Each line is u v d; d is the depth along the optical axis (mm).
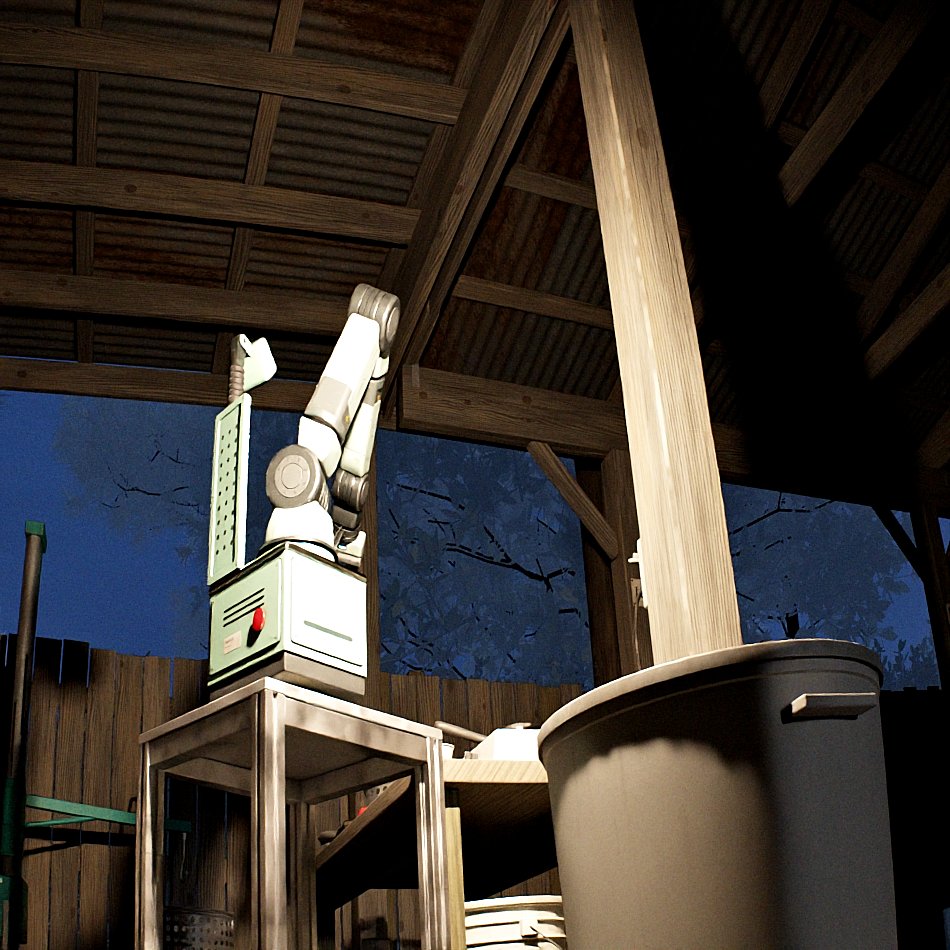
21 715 3474
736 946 992
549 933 1857
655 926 1044
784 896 1001
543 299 4672
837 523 10554
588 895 1139
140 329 4634
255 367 1975
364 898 3985
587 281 4709
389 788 1918
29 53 2959
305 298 4554
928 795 5677
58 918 3639
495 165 3524
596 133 2304
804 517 10465
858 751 1093
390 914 4214
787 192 3757
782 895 1001
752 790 1043
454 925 1696
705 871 1030
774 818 1030
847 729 1091
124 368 4747
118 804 3929
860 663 1143
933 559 5422
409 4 3341
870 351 4891
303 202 3957
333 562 1719
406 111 3508
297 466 1789
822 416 5248
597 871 1128
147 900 1522
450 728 2272
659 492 1895
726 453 5065
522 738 1943
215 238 4194
